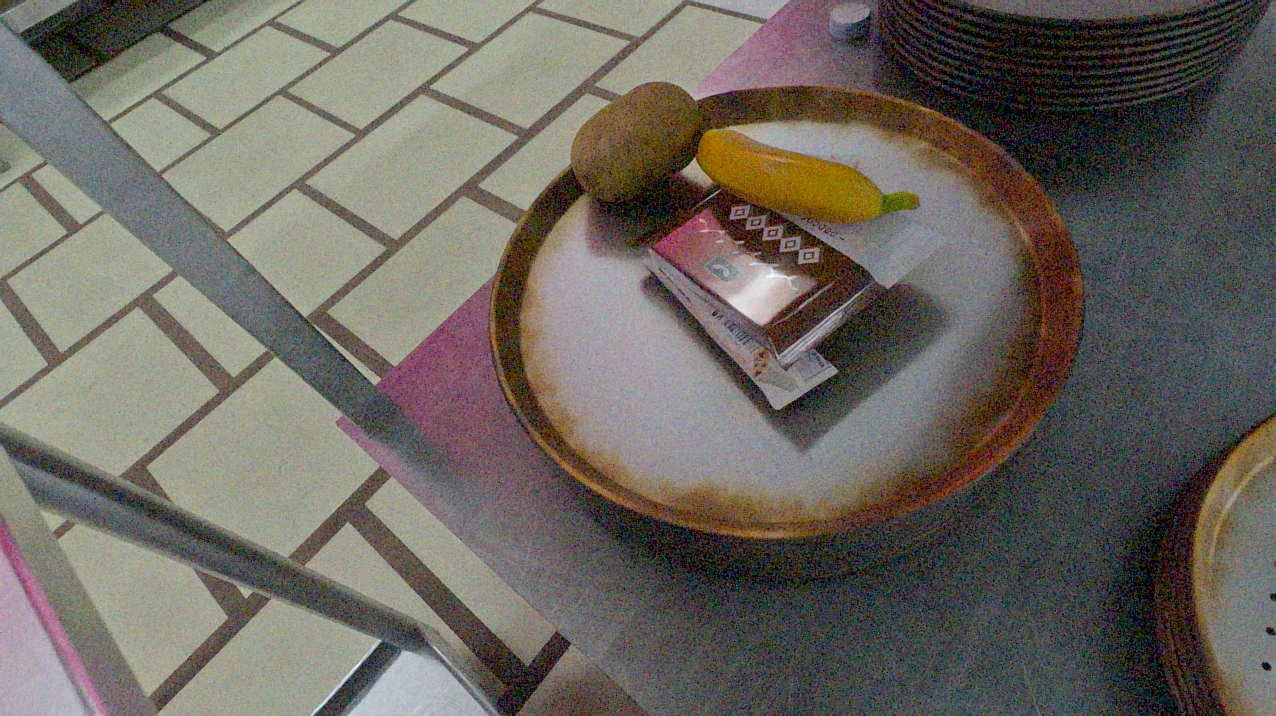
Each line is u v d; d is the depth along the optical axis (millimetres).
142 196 311
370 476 850
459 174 1176
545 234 483
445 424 486
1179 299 440
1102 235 480
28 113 268
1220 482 325
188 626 775
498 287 439
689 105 440
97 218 1298
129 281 1165
